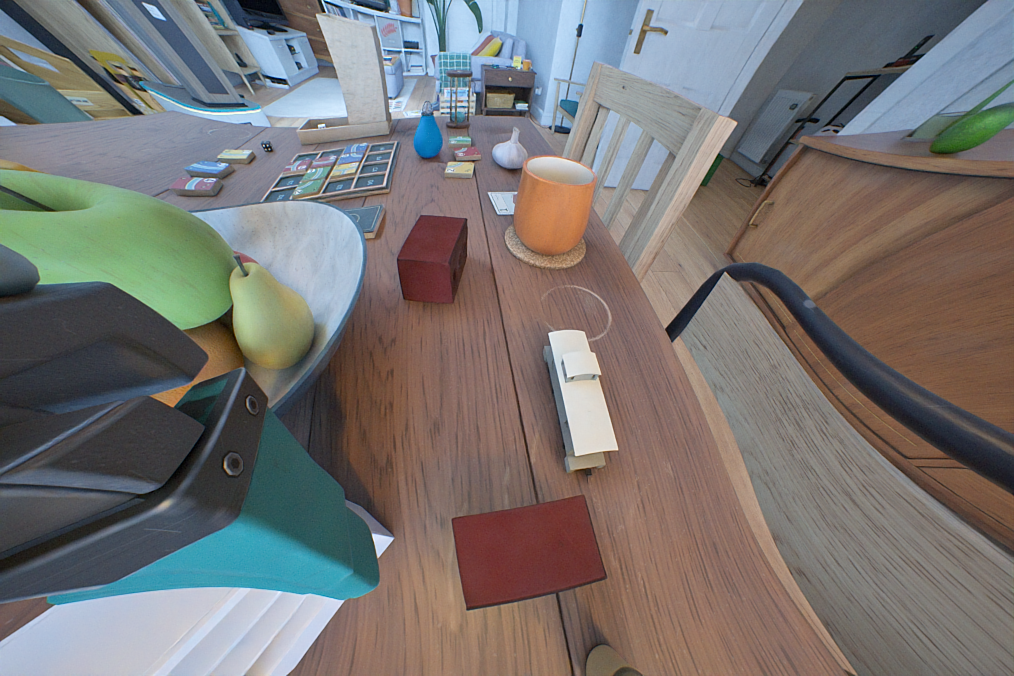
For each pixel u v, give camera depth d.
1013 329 0.711
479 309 0.305
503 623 0.156
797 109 2.610
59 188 0.136
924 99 1.051
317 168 0.451
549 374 0.270
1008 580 0.167
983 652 0.176
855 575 0.206
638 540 0.194
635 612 0.165
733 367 0.321
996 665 0.174
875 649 0.205
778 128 2.754
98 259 0.125
